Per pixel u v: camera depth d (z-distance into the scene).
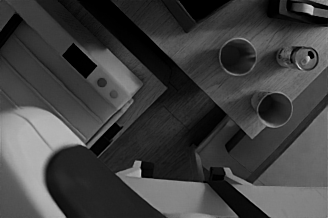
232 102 0.721
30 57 0.582
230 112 0.726
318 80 1.182
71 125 0.604
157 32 0.693
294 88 0.711
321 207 0.142
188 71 0.709
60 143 0.051
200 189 0.157
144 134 1.501
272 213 0.136
